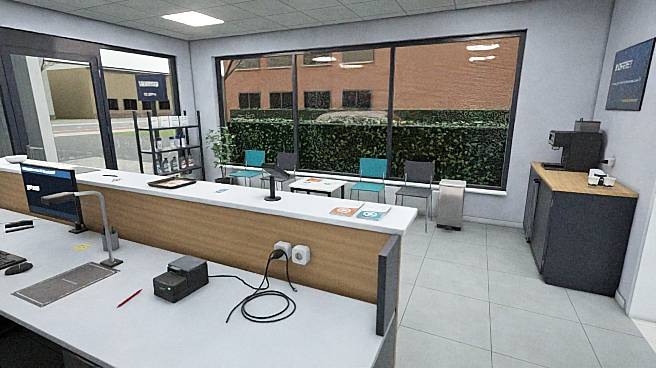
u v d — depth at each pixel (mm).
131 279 1592
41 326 1262
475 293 2786
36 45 4046
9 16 3764
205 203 1728
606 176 2818
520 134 4052
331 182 4870
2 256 1798
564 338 2259
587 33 3601
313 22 4675
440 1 3766
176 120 5492
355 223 1368
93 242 2025
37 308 1373
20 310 1361
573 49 3677
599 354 2119
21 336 2302
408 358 2074
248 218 1630
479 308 2582
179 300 1417
